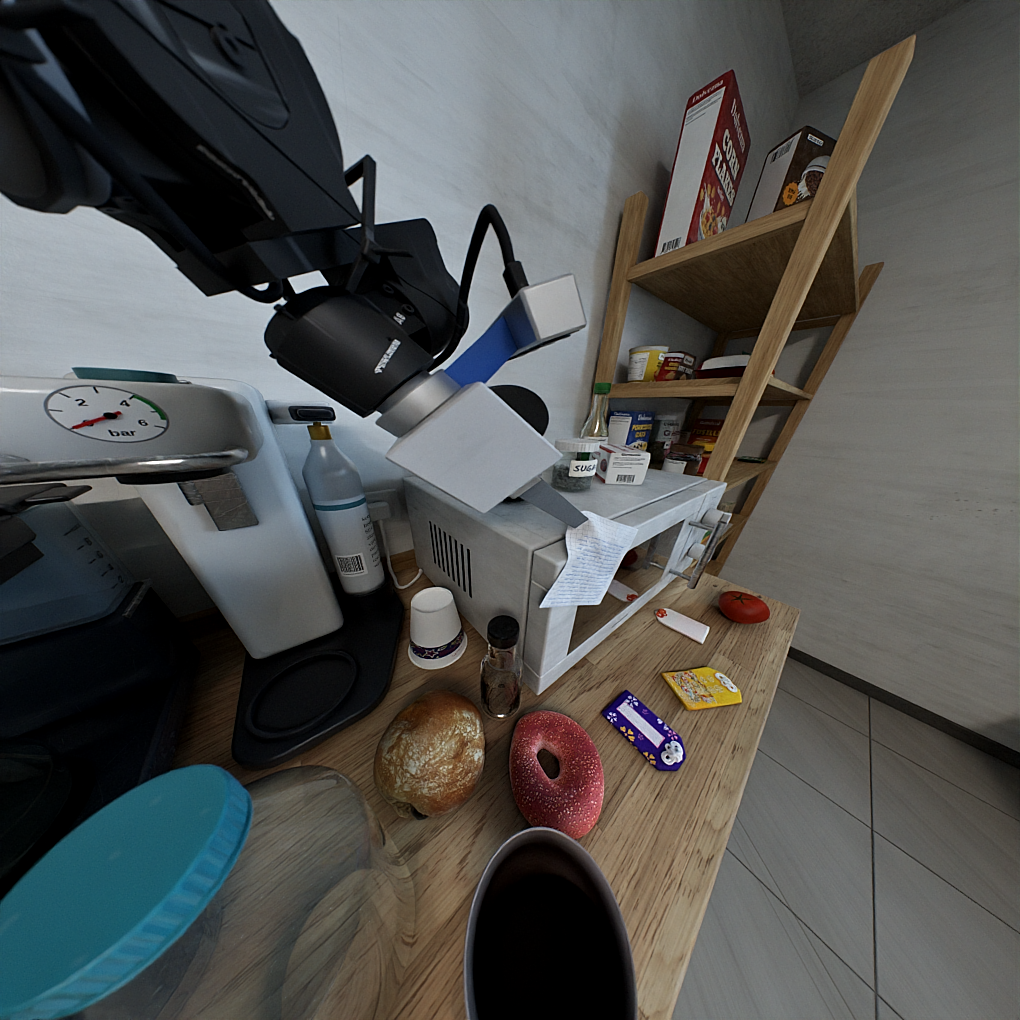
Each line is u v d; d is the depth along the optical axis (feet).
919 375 2.557
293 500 0.943
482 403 0.385
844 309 2.539
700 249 1.593
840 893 1.994
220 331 1.003
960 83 2.086
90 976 0.179
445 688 0.989
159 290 0.891
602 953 0.494
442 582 1.504
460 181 1.265
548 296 0.363
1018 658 2.582
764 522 3.742
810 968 1.720
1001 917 1.913
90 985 0.183
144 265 0.858
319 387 0.430
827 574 3.413
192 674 1.060
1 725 0.756
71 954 0.182
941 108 2.161
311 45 0.887
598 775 0.781
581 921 0.560
